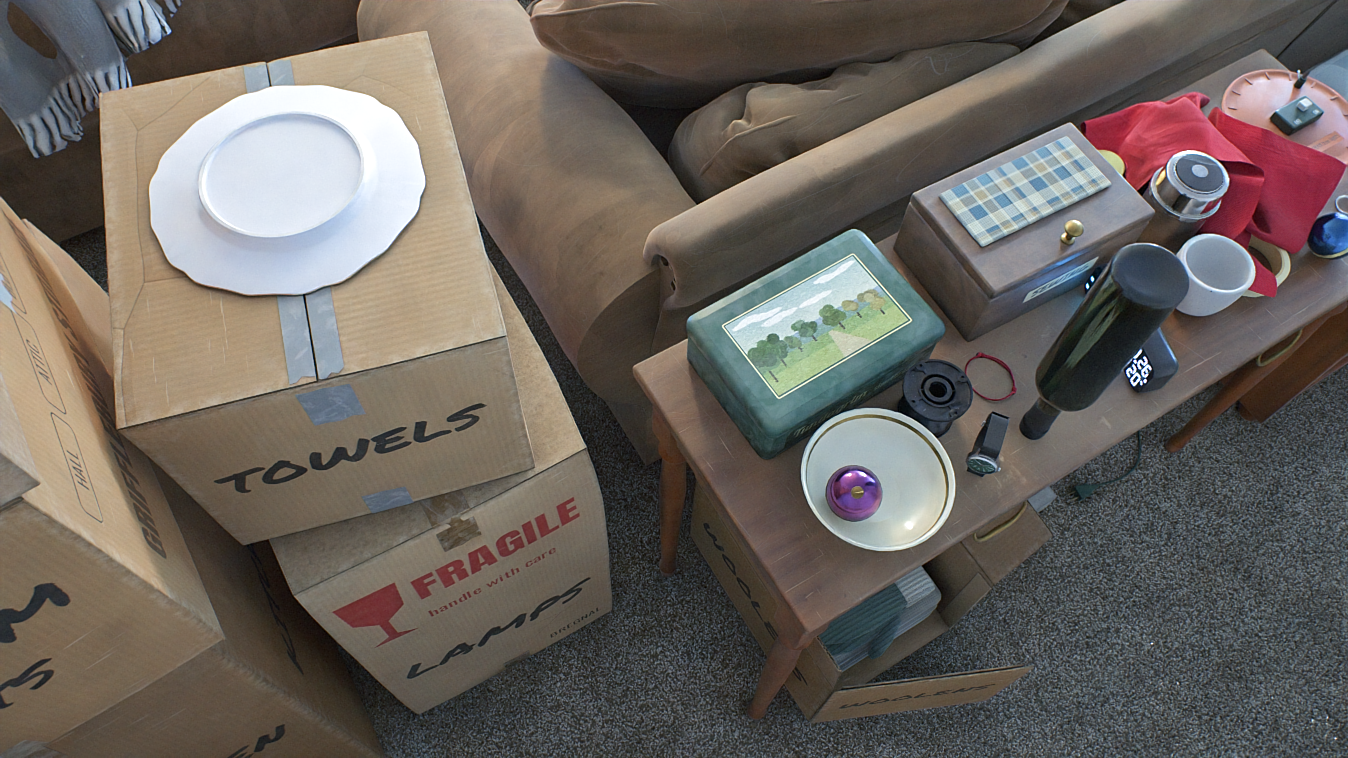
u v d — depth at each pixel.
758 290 1.190
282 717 1.265
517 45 1.628
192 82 1.075
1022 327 1.281
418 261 0.975
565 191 1.422
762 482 1.168
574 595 1.646
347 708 1.563
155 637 0.902
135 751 1.095
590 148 1.448
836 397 1.130
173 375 0.907
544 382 1.272
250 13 1.803
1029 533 1.547
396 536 1.167
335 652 1.733
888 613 1.686
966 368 1.247
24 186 1.960
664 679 1.804
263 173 0.996
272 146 1.013
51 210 2.035
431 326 0.942
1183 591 1.917
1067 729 1.789
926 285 1.295
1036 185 1.238
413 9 1.725
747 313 1.174
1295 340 1.394
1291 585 1.936
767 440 1.132
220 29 1.792
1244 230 1.331
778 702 1.795
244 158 1.004
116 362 0.912
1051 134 1.285
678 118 1.842
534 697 1.783
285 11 1.835
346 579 1.164
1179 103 1.356
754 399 1.121
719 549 1.771
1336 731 1.809
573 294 1.393
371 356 0.925
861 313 1.180
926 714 1.798
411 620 1.357
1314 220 1.327
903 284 1.202
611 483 1.987
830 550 1.132
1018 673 1.598
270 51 1.885
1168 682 1.834
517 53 1.608
